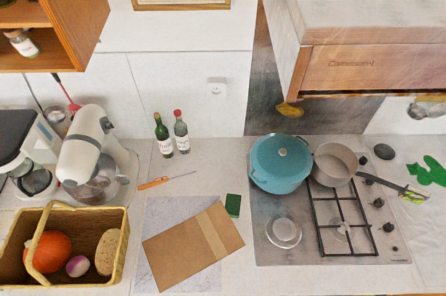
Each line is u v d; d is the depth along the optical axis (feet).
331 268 3.241
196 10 2.666
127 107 3.801
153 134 4.316
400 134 4.413
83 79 3.378
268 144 3.634
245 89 3.557
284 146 3.601
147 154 4.219
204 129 4.232
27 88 3.485
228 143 4.335
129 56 3.112
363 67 1.429
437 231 3.489
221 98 3.685
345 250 3.341
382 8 1.324
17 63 2.169
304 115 4.031
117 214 3.295
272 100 3.763
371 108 3.928
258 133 4.374
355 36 1.279
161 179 3.818
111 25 2.844
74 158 2.842
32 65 2.153
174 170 4.048
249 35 2.963
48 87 3.477
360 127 4.287
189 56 3.125
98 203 3.327
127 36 2.951
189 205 3.718
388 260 3.271
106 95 3.607
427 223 3.552
